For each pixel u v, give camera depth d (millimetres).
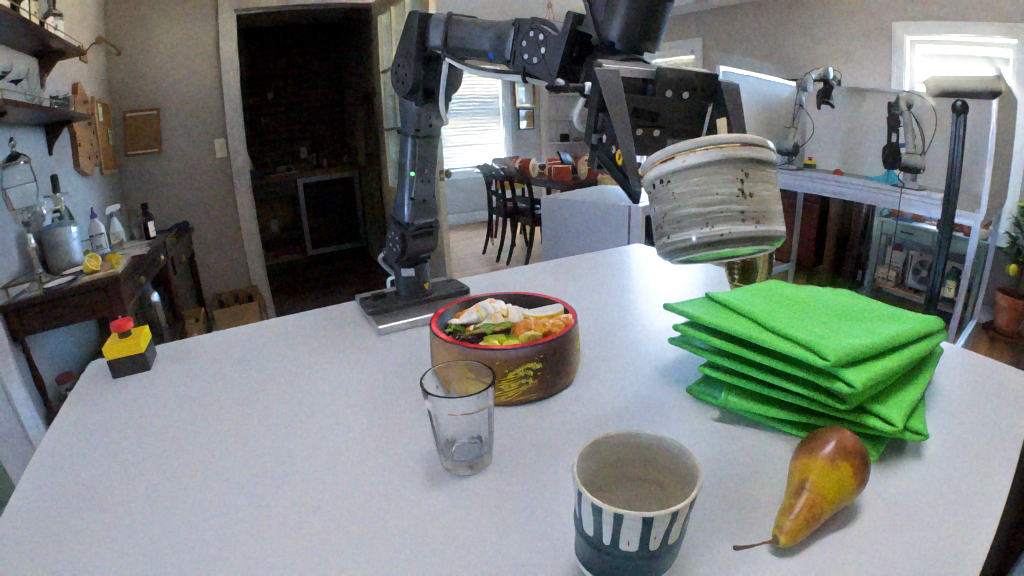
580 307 792
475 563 317
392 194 2897
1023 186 2044
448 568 313
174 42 2078
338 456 436
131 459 403
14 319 906
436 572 309
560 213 1852
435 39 549
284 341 696
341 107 4552
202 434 458
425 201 718
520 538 340
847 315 481
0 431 846
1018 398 420
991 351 2090
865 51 2794
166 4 1974
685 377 559
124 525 316
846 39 2894
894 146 1889
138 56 1991
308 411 511
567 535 341
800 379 422
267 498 373
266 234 4196
